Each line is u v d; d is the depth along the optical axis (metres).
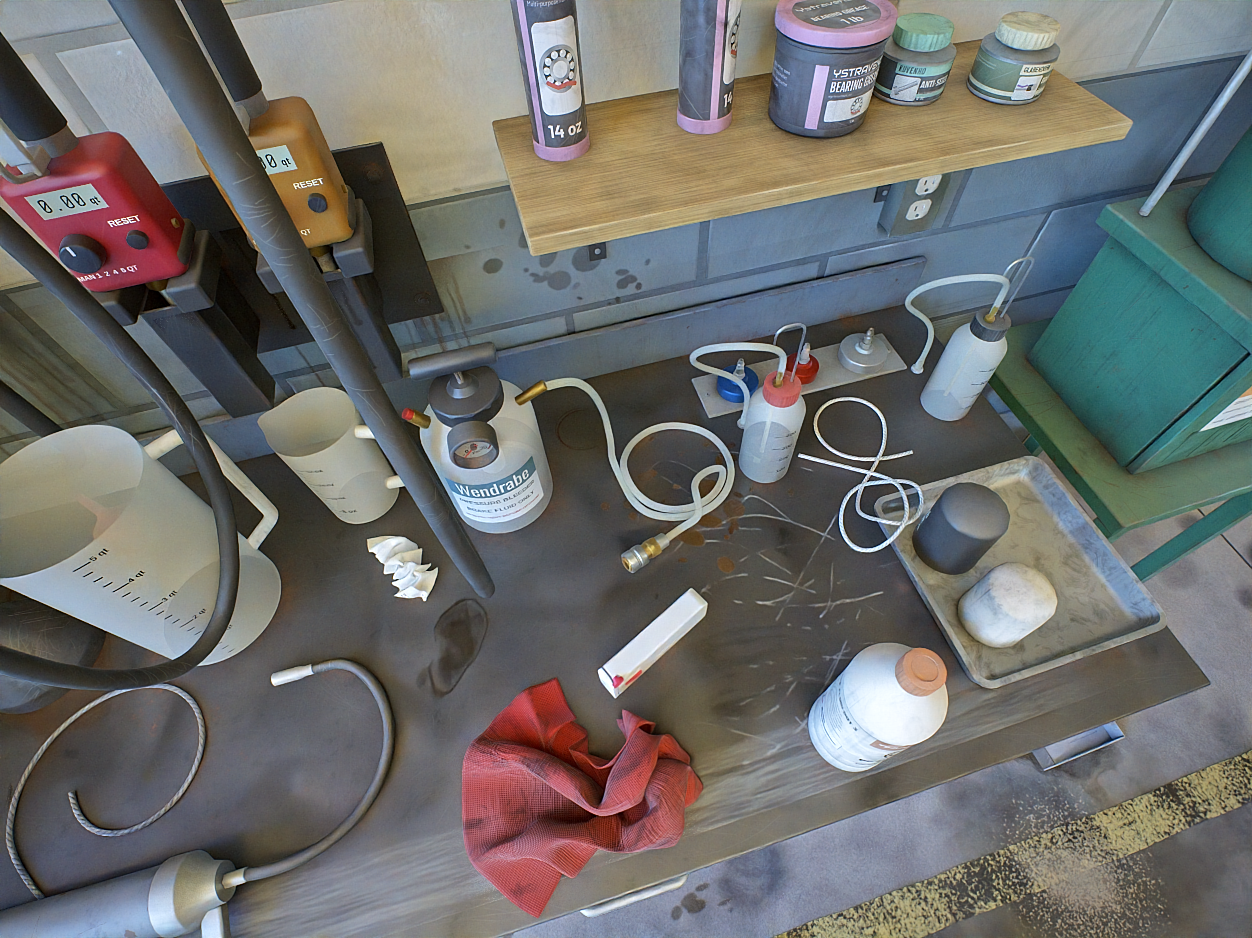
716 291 0.925
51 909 0.541
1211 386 0.792
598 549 0.796
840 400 0.917
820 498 0.826
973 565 0.747
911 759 0.642
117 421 0.808
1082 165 0.920
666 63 0.642
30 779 0.660
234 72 0.450
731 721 0.671
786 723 0.668
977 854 1.335
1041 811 1.376
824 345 0.987
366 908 0.585
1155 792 1.385
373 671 0.717
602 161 0.584
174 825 0.631
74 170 0.454
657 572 0.775
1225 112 0.911
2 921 0.538
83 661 0.720
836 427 0.893
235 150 0.240
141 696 0.709
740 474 0.853
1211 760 1.416
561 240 0.528
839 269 0.958
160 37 0.207
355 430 0.719
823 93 0.555
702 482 0.847
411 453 0.391
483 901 0.586
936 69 0.593
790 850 1.355
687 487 0.844
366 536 0.820
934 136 0.589
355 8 0.533
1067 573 0.750
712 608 0.745
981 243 0.999
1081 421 1.003
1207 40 0.798
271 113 0.483
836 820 0.614
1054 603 0.642
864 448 0.870
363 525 0.829
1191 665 0.683
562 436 0.902
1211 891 1.274
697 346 0.974
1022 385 1.054
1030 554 0.767
